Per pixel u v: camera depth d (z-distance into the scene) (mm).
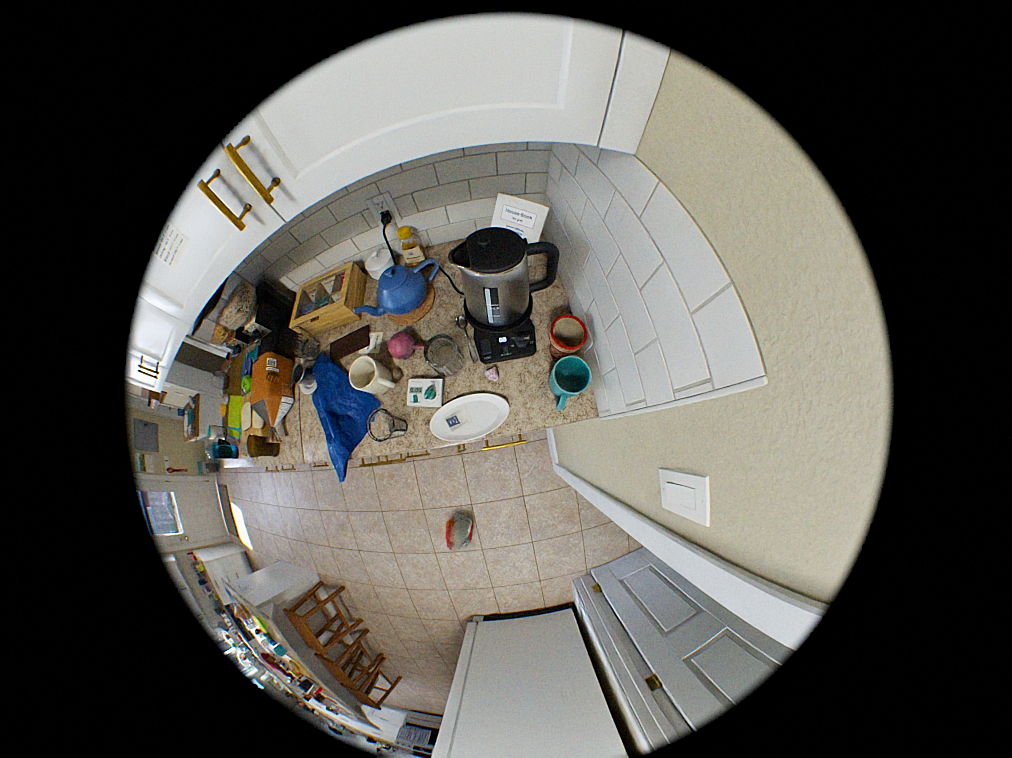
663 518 319
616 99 87
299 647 510
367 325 606
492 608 1266
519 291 466
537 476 1428
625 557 1279
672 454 296
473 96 98
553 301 624
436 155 343
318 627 873
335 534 1349
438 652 1161
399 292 516
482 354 564
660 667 324
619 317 375
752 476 143
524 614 1211
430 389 541
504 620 1157
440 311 623
